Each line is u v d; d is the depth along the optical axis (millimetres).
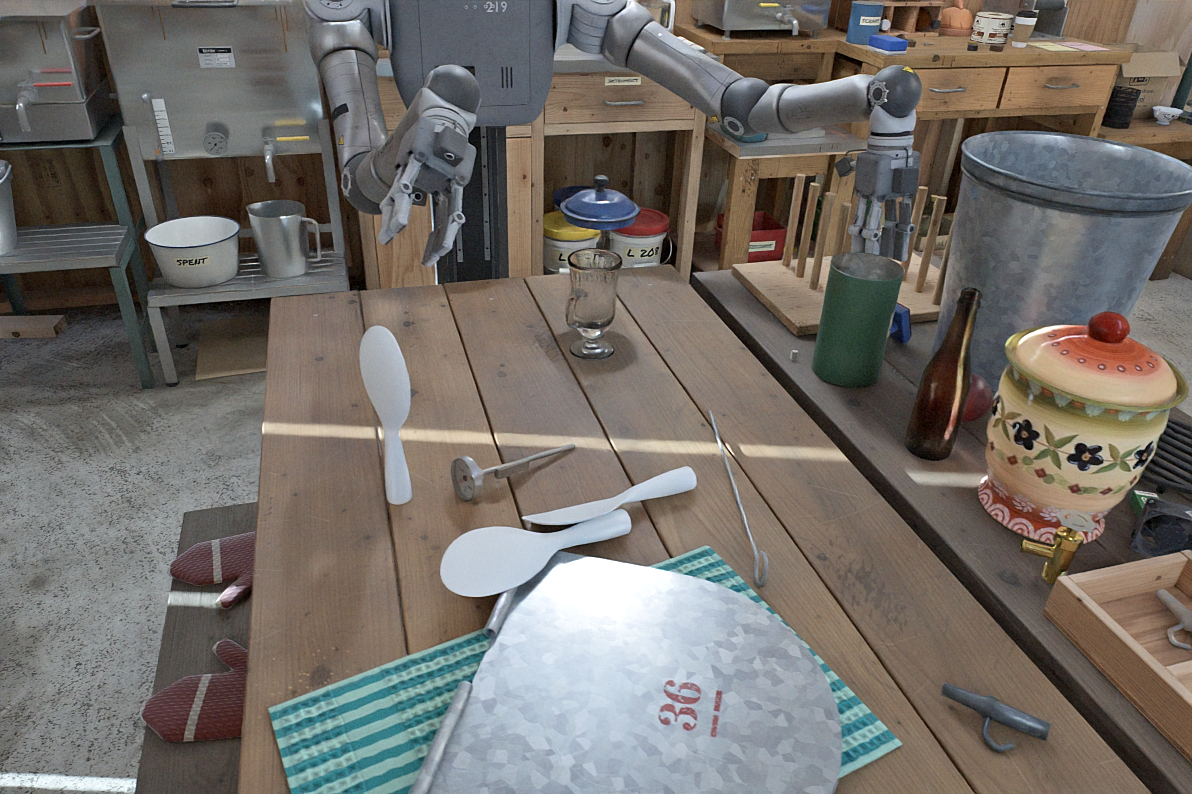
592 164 3323
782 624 795
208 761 1004
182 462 2232
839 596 850
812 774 663
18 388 2507
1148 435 885
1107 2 3489
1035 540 980
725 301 1500
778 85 1412
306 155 3007
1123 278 1119
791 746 683
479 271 1891
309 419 1084
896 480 1069
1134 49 3312
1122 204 1048
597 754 671
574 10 1504
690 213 2789
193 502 2096
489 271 1897
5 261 2256
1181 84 3260
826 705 718
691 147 2674
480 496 964
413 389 1154
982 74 2779
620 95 2523
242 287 2475
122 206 2470
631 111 2557
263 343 2783
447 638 786
